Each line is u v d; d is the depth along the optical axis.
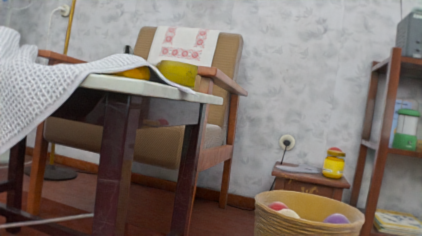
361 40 1.507
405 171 1.452
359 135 1.511
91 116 0.460
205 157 1.052
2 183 0.893
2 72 0.437
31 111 0.427
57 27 1.948
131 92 0.407
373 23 1.491
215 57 1.495
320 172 1.396
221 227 1.328
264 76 1.629
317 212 1.161
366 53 1.501
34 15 1.999
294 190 1.287
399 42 1.245
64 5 1.907
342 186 1.215
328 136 1.549
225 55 1.488
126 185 0.466
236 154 1.665
